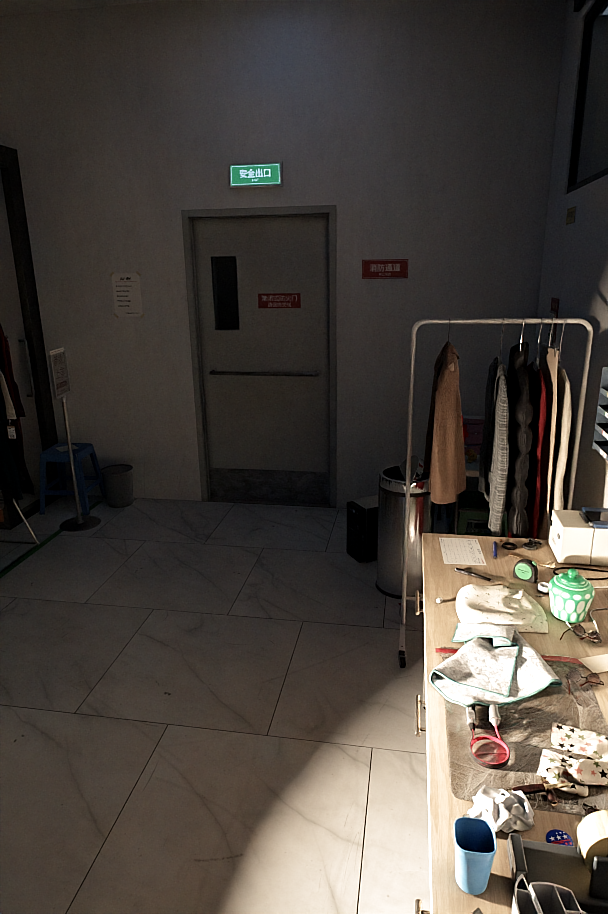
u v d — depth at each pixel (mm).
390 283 4019
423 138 3736
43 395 4579
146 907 1717
